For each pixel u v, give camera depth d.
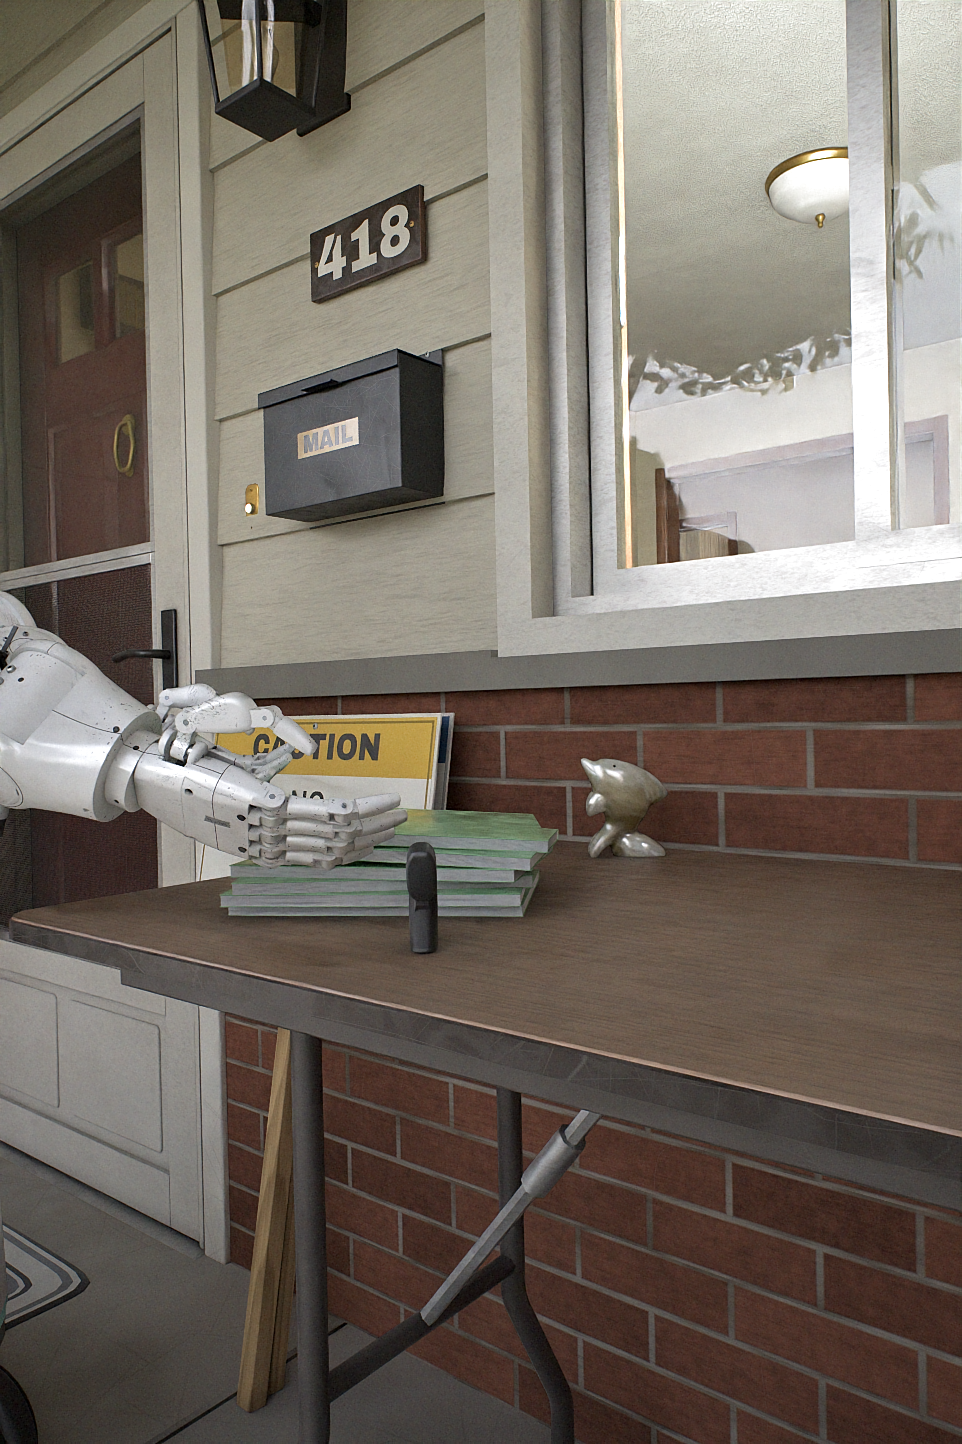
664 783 1.167
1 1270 1.152
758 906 0.787
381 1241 1.468
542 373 1.297
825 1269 1.060
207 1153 1.705
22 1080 2.115
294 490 1.441
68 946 0.749
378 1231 1.472
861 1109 0.391
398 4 1.416
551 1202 1.278
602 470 1.315
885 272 1.054
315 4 1.493
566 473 1.292
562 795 1.256
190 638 1.710
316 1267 0.838
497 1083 0.576
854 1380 1.043
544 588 1.295
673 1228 1.171
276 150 1.591
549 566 1.303
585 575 1.316
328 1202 1.538
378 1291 1.474
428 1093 1.406
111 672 1.878
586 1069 0.466
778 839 1.083
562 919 0.754
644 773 1.066
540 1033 0.489
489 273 1.325
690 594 1.187
